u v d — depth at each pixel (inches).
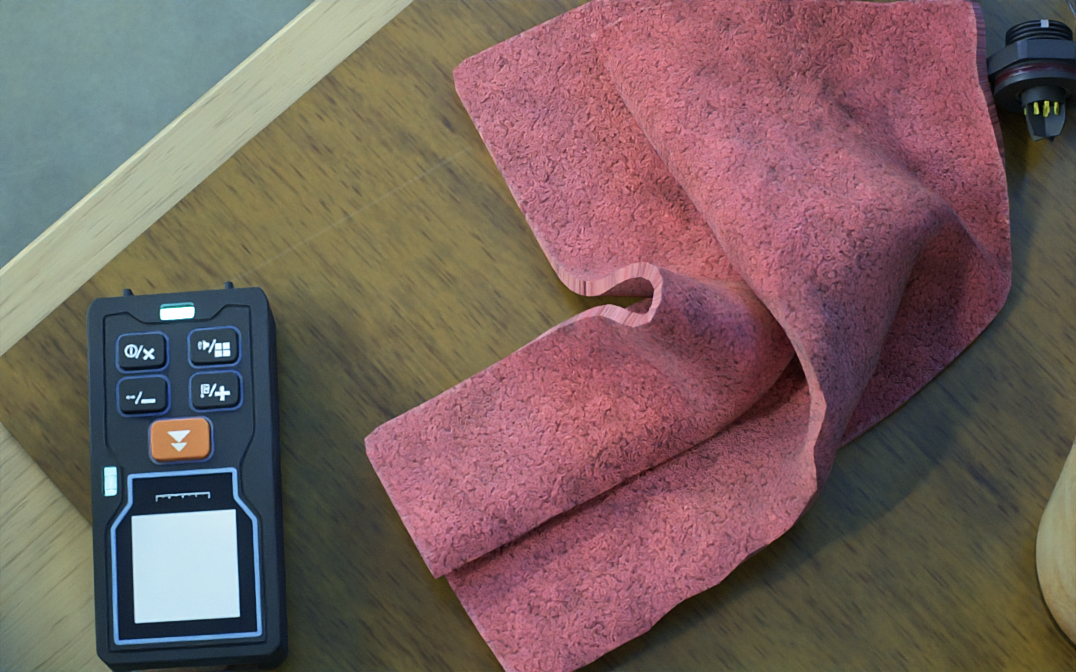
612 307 26.60
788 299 26.31
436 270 28.31
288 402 27.86
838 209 26.88
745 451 27.10
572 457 26.85
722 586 27.21
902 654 26.97
